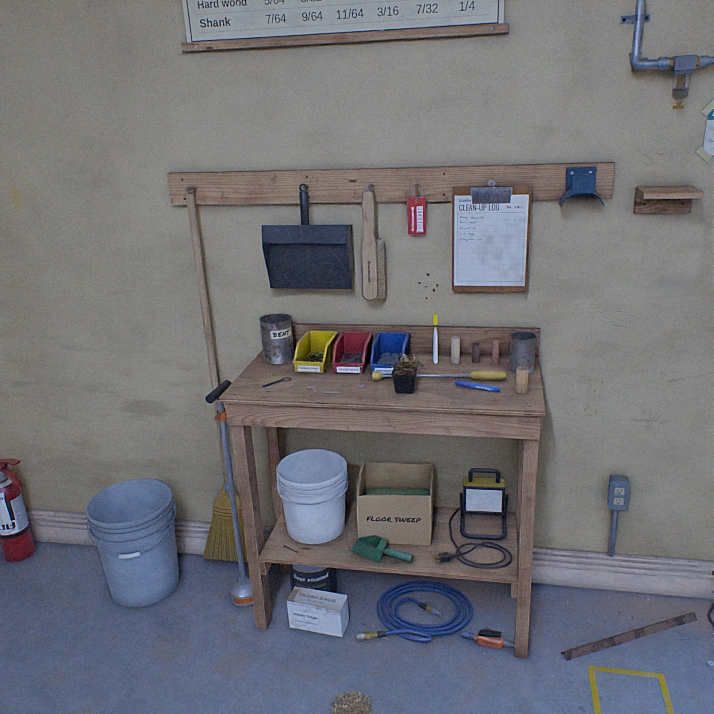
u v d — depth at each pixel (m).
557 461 2.337
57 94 2.190
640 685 2.066
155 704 2.075
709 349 2.108
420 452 2.421
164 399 2.536
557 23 1.865
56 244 2.385
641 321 2.114
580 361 2.195
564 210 2.037
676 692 2.038
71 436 2.676
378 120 2.040
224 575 2.615
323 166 2.119
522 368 1.921
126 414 2.591
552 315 2.158
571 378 2.221
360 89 2.018
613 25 1.843
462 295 2.187
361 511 2.235
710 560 2.368
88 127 2.211
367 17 1.937
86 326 2.483
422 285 2.199
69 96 2.185
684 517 2.327
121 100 2.159
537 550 2.468
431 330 2.226
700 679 2.078
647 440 2.251
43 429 2.689
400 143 2.052
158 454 2.632
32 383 2.618
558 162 1.992
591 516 2.390
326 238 2.093
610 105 1.914
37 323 2.516
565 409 2.264
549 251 2.088
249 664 2.202
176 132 2.164
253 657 2.229
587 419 2.262
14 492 2.668
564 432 2.294
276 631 2.332
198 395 2.503
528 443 1.907
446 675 2.128
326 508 2.235
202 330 2.403
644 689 2.052
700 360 2.125
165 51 2.081
